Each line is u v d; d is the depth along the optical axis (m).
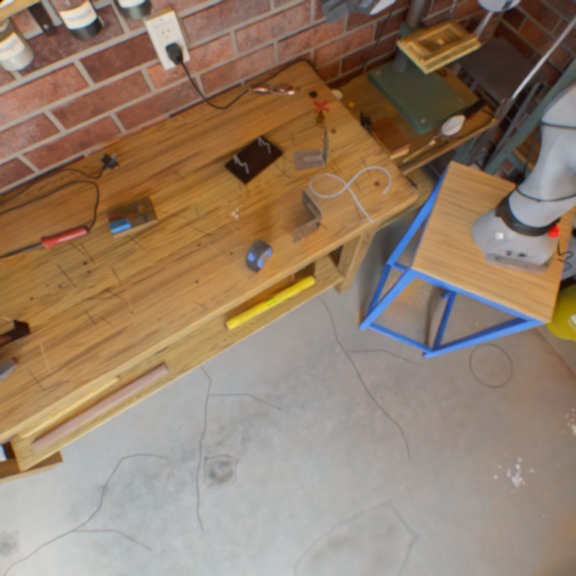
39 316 0.780
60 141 0.849
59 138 0.845
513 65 1.296
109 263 0.821
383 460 1.486
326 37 1.022
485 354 1.630
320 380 1.592
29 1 0.479
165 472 1.469
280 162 0.913
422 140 1.135
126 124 0.908
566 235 0.875
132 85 0.831
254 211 0.866
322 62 1.096
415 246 1.806
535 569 1.358
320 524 1.409
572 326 1.481
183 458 1.486
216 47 0.866
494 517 1.417
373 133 1.139
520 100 1.508
